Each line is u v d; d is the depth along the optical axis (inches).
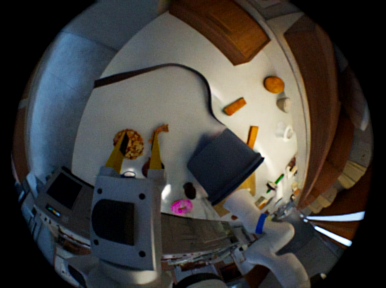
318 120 3.30
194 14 4.68
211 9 4.16
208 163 11.89
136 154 11.99
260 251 10.83
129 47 6.57
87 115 8.37
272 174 25.72
